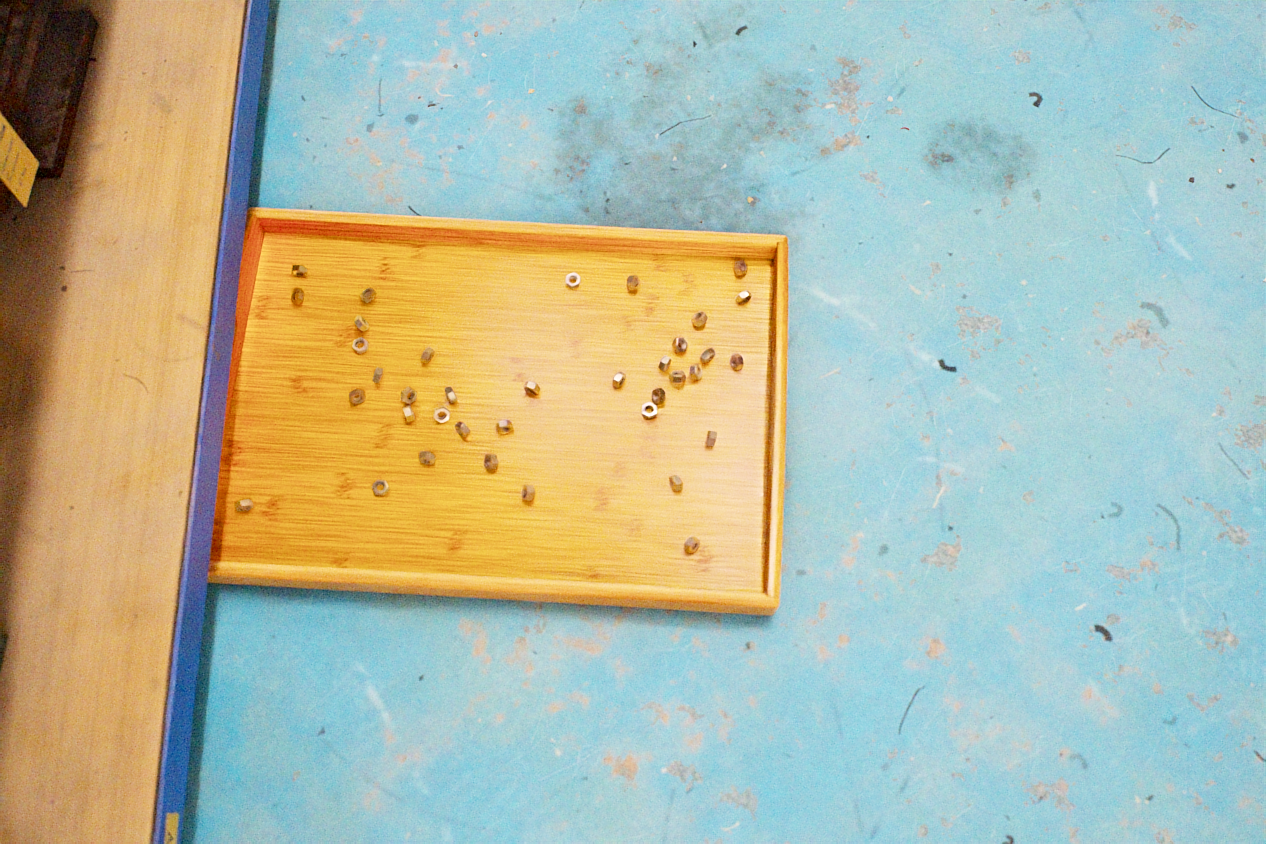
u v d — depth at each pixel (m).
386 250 1.077
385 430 1.017
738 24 1.168
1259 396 1.026
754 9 1.174
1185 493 0.998
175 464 0.872
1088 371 1.037
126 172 0.958
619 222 1.095
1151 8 1.169
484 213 1.100
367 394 1.029
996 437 1.017
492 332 1.047
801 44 1.159
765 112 1.133
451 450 1.010
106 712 0.811
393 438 1.014
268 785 0.928
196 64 0.993
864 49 1.156
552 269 1.068
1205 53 1.150
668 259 1.070
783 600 0.971
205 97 0.982
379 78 1.153
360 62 1.159
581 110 1.137
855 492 1.002
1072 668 0.949
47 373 0.899
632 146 1.123
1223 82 1.138
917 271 1.073
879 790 0.920
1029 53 1.152
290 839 0.914
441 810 0.920
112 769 0.798
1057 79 1.141
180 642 0.834
